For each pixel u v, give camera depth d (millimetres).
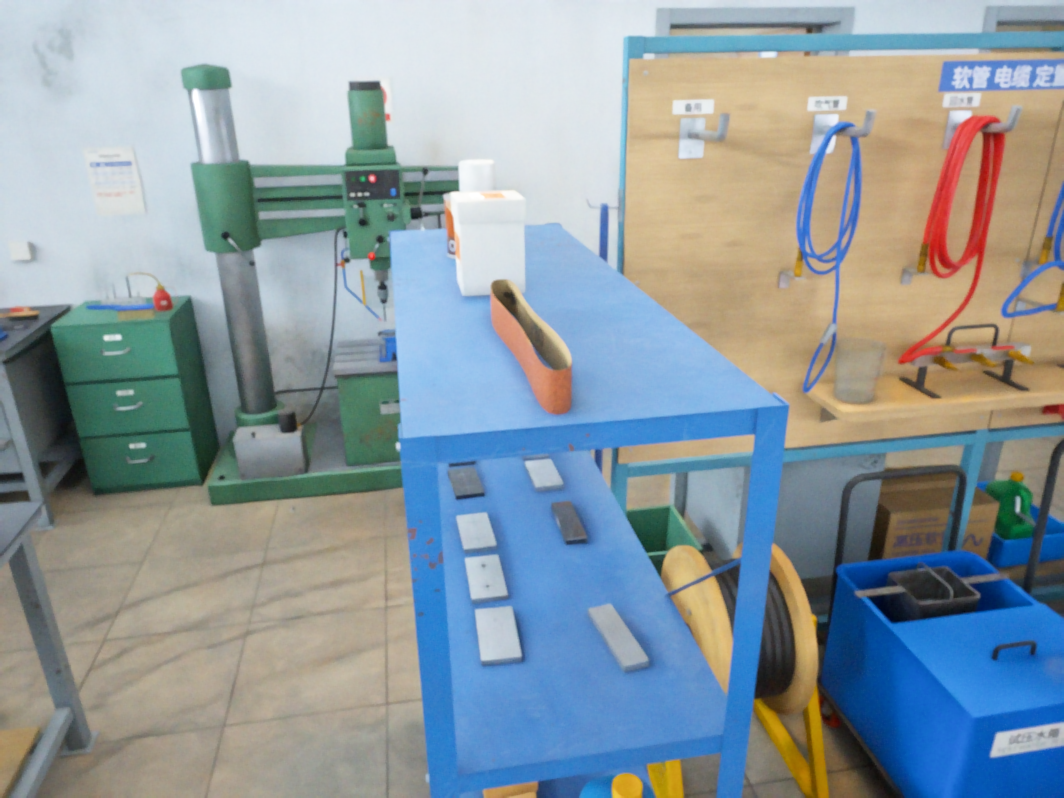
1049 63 1931
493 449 806
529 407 853
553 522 1513
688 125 1835
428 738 933
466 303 1256
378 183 3354
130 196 3710
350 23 3596
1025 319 2202
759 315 2057
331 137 3765
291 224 3551
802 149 1908
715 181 1901
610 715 1053
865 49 1860
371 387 3604
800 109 1870
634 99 1796
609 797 1184
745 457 2240
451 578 1349
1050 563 2793
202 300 3951
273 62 3603
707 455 2243
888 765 2002
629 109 1804
